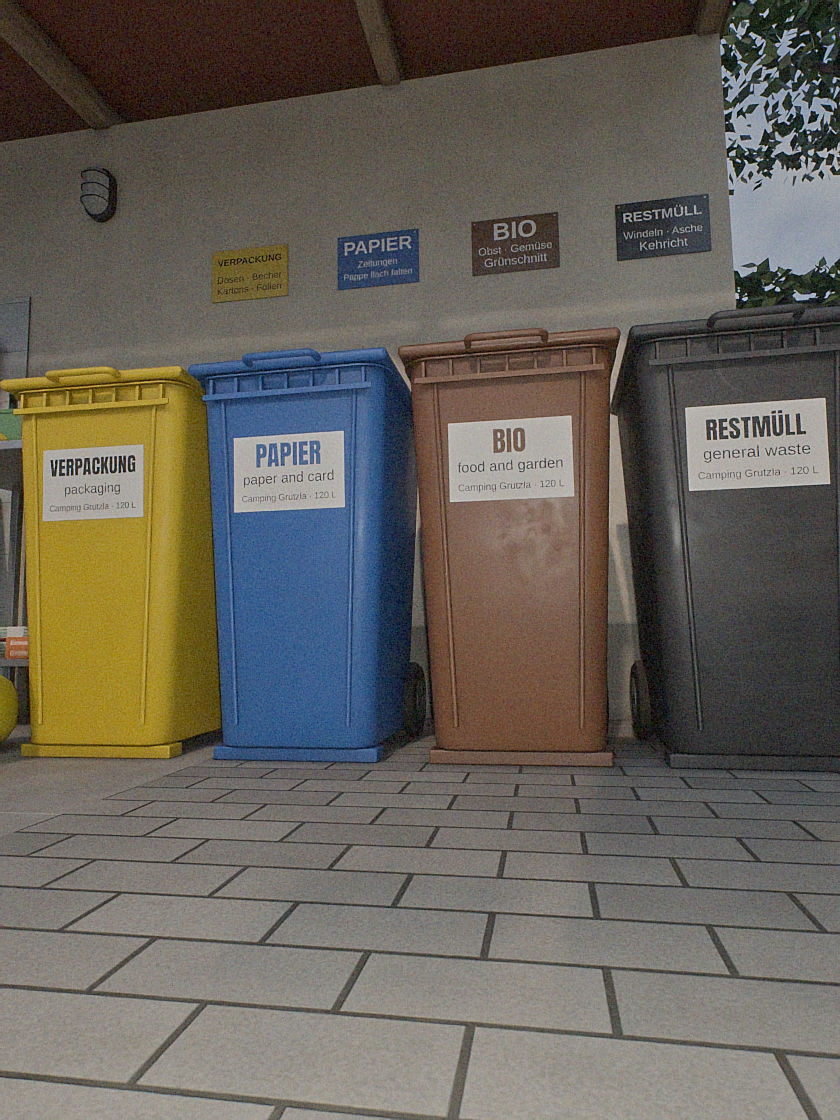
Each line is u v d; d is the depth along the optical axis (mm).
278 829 997
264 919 680
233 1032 487
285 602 1555
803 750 1351
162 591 1619
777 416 1393
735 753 1374
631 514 1762
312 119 2633
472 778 1332
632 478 1687
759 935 631
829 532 1365
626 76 2431
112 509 1643
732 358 1401
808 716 1353
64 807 1150
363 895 739
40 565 1667
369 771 1415
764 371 1404
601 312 2360
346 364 1547
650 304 2334
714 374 1421
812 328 1392
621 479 2291
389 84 2585
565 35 2507
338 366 1550
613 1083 426
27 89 2708
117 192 2753
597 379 1467
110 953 612
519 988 541
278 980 559
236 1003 525
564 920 668
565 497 1460
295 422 1575
